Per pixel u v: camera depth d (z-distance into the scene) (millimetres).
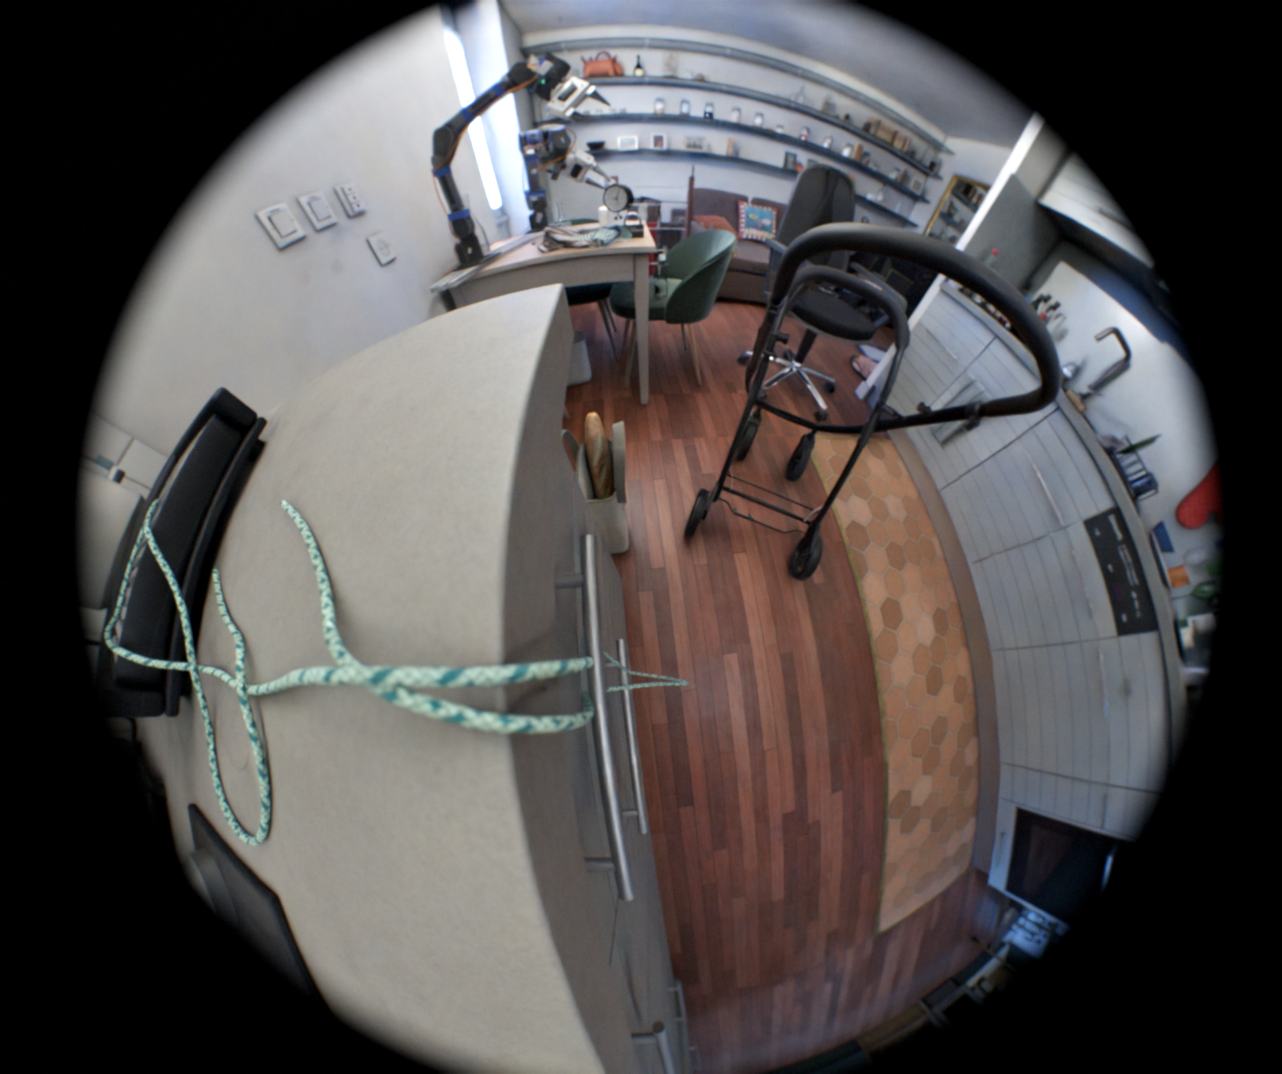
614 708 372
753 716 784
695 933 424
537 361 81
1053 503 389
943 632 853
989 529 698
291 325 178
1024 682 462
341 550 54
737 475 1129
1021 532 544
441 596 51
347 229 189
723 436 1210
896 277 1800
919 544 1019
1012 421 512
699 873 552
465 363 83
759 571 974
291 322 175
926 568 972
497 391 75
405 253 380
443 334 97
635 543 1011
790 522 1050
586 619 157
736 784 693
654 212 1271
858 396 1408
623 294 946
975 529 772
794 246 186
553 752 60
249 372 132
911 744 682
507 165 841
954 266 94
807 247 175
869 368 1549
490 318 99
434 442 67
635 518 1048
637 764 254
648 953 158
